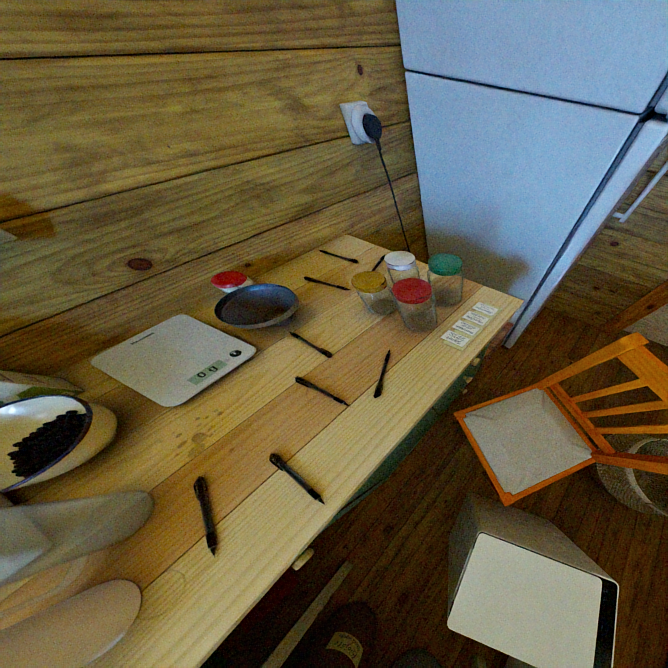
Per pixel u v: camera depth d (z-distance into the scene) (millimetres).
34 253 293
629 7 312
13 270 289
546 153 494
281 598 765
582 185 514
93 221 312
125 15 249
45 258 301
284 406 362
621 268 1168
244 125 364
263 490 301
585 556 699
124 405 348
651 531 1003
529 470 700
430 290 361
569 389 1355
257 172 410
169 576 254
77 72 248
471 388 1319
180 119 316
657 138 404
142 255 365
